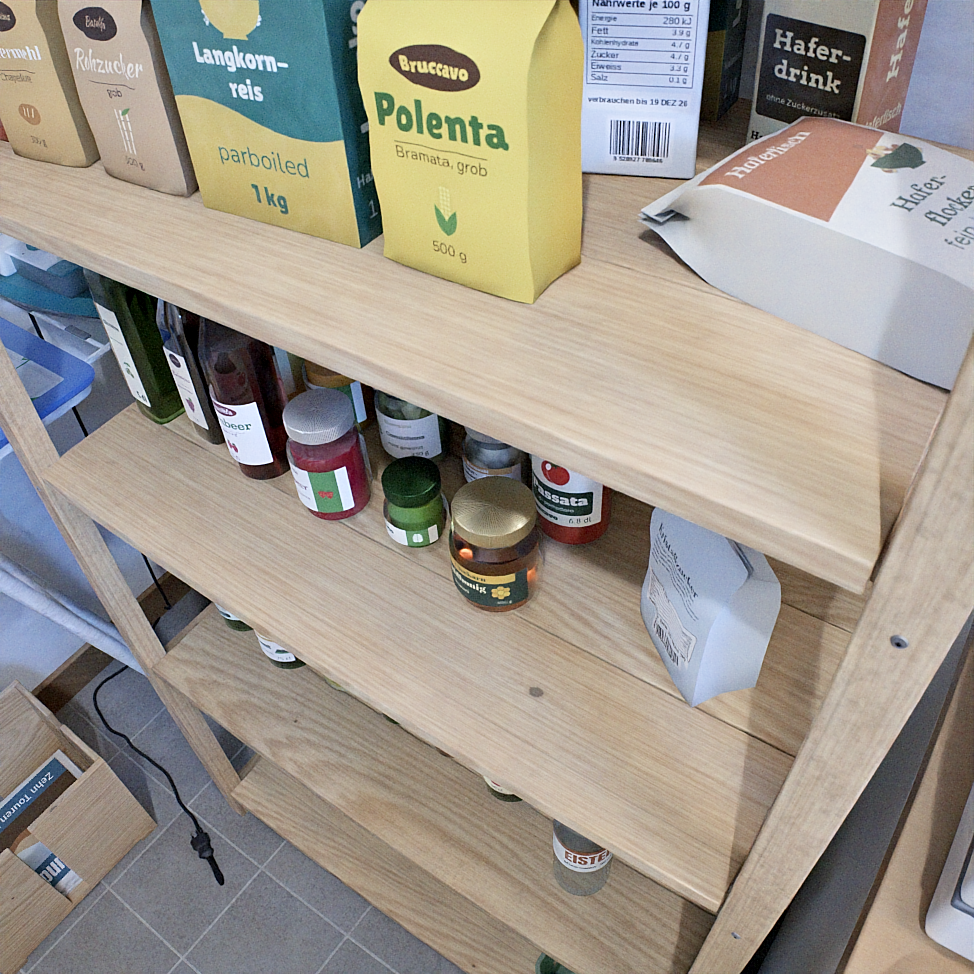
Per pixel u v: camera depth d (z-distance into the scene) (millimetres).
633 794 610
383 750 1062
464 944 1249
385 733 1079
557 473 717
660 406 363
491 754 641
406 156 405
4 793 1501
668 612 648
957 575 272
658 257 449
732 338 394
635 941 876
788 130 426
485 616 734
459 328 413
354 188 450
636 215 483
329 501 795
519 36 338
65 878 1383
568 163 401
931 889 521
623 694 671
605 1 447
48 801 1484
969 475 248
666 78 469
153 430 941
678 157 501
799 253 377
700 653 608
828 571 310
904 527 274
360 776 1038
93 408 1527
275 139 455
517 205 386
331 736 1080
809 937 773
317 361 427
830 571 309
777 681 668
